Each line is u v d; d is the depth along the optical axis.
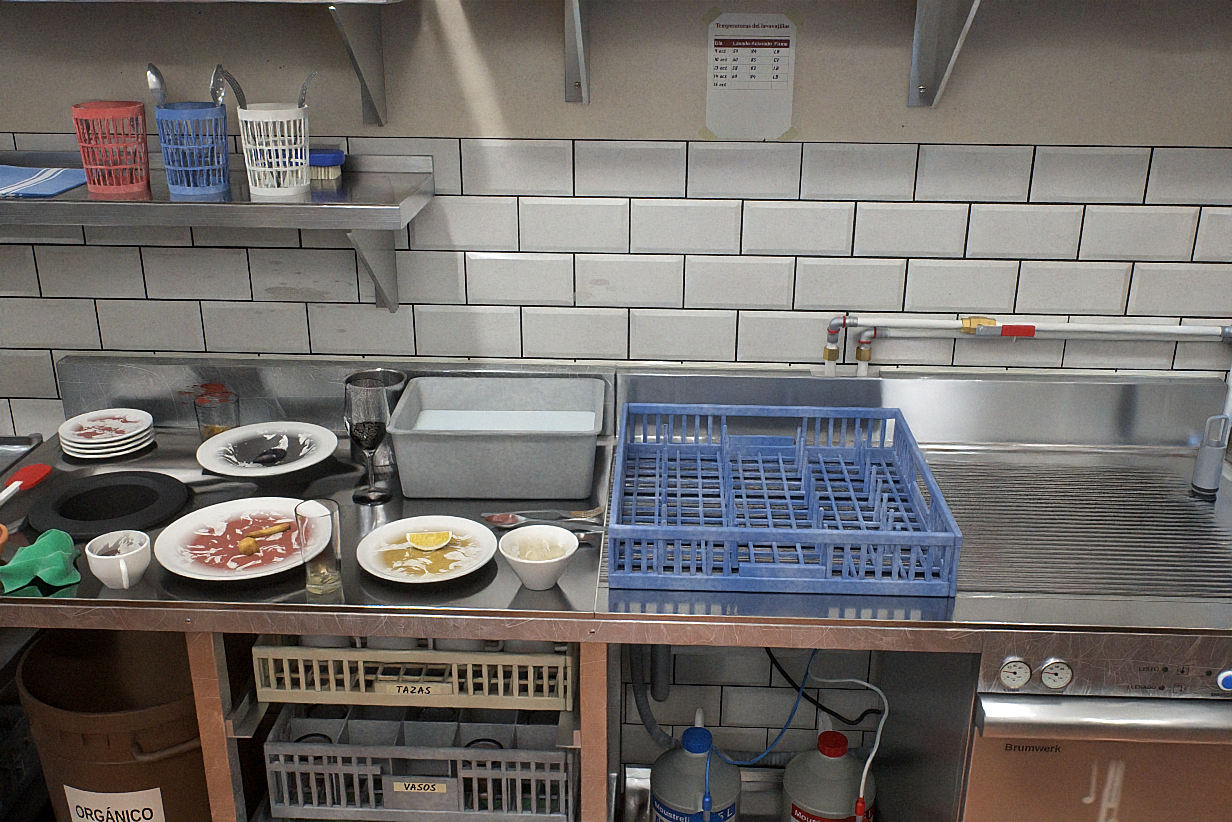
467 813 1.933
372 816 1.942
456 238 2.182
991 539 1.868
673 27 2.043
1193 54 2.025
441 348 2.260
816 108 2.081
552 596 1.696
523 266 2.196
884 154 2.097
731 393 2.215
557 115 2.104
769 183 2.124
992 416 2.211
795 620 1.648
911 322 2.163
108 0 1.775
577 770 2.033
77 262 2.228
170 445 2.201
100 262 2.226
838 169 2.110
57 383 2.322
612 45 2.057
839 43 2.041
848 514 1.930
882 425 2.133
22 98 2.131
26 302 2.262
